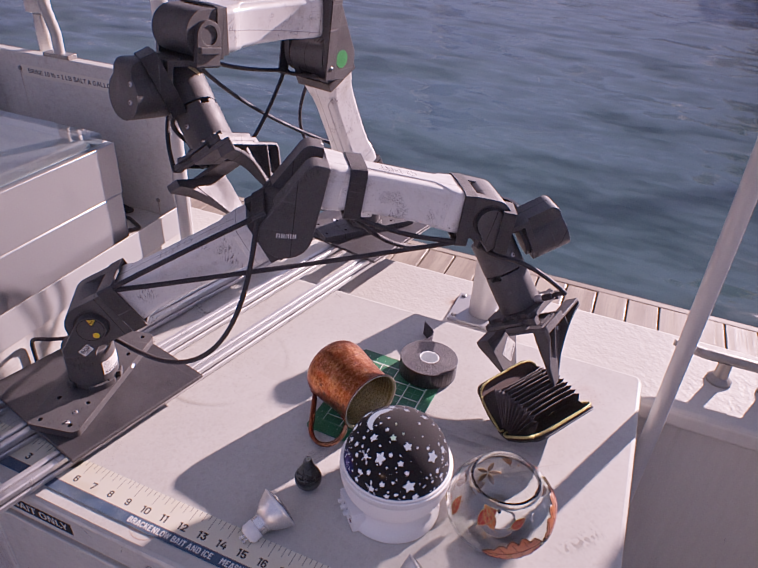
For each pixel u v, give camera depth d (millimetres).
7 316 865
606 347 1109
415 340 999
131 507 711
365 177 726
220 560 663
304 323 1021
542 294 840
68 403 793
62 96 1131
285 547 682
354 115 1065
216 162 792
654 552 1184
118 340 805
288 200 707
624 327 1162
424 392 894
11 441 758
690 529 1124
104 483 737
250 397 872
